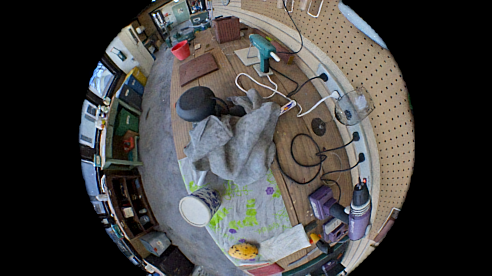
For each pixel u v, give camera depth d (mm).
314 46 236
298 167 300
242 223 264
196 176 294
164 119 1306
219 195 277
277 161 300
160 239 694
